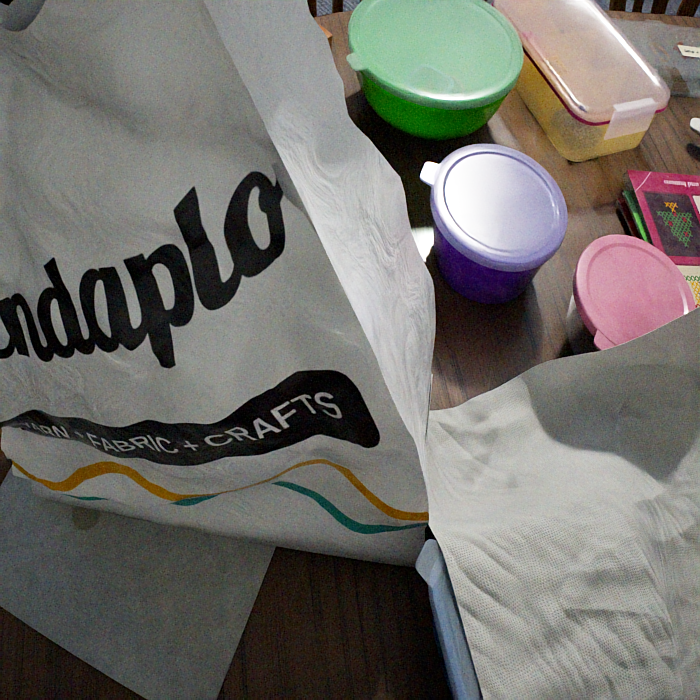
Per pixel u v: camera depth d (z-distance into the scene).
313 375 0.293
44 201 0.244
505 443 0.498
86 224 0.250
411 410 0.333
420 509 0.366
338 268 0.273
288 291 0.269
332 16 0.794
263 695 0.406
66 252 0.263
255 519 0.431
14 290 0.296
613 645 0.345
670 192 0.609
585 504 0.394
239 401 0.298
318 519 0.424
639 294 0.502
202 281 0.258
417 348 0.379
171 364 0.282
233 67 0.193
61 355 0.305
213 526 0.439
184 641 0.421
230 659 0.416
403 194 0.347
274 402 0.306
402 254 0.355
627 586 0.361
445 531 0.393
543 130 0.689
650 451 0.477
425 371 0.406
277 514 0.427
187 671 0.411
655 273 0.513
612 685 0.335
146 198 0.235
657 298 0.500
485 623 0.359
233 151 0.230
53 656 0.414
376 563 0.452
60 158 0.233
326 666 0.416
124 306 0.270
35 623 0.423
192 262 0.255
